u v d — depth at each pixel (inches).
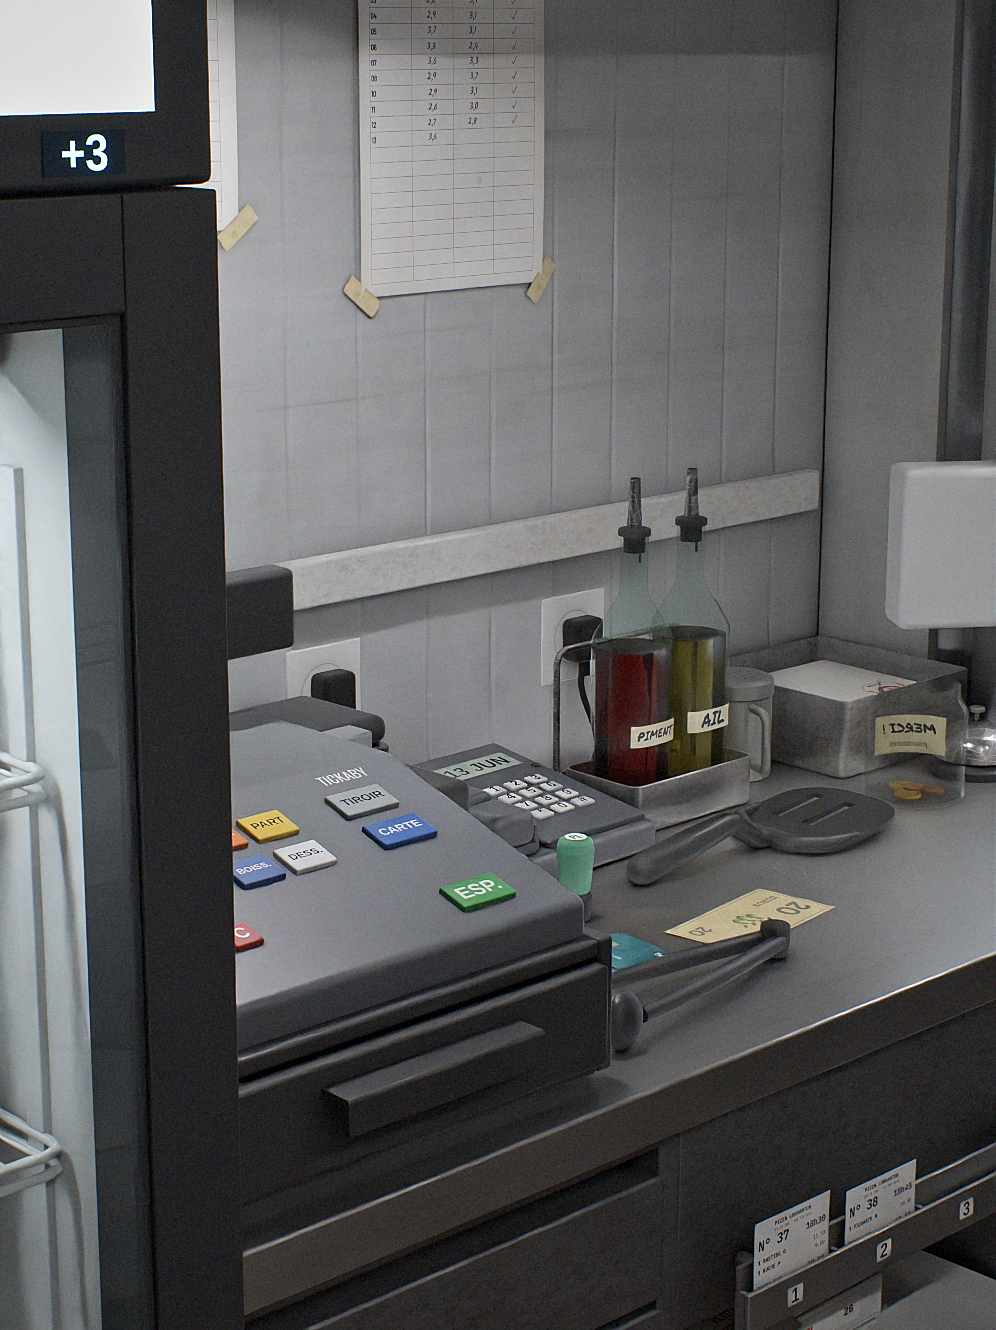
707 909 80.44
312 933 62.49
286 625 73.47
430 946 63.10
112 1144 52.65
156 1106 51.35
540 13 87.61
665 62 92.35
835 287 100.58
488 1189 63.21
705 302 96.07
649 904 80.89
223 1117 52.63
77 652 50.56
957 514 93.05
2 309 45.65
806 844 85.65
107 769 50.47
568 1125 64.87
